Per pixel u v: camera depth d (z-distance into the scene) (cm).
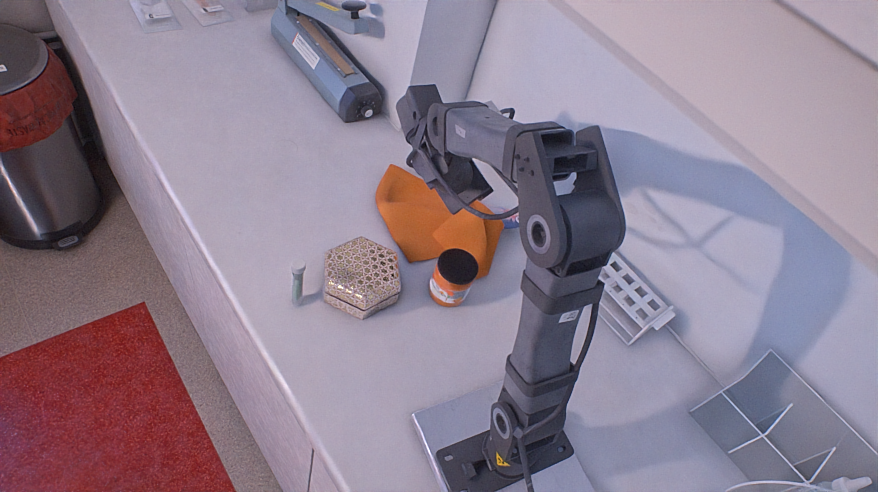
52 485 145.4
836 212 18.3
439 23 96.0
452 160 75.6
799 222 72.8
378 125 112.0
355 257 84.2
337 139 106.8
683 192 84.9
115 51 107.5
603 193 51.7
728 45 19.0
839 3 13.7
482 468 71.8
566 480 74.4
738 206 78.7
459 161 78.2
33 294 175.3
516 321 90.6
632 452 81.1
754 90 18.9
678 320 94.8
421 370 81.4
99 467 150.6
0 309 170.0
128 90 101.9
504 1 99.0
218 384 172.0
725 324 87.7
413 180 103.5
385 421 75.5
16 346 164.5
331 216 94.9
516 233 102.6
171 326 179.7
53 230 181.2
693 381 91.5
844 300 71.8
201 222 88.1
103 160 213.5
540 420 63.4
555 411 61.3
